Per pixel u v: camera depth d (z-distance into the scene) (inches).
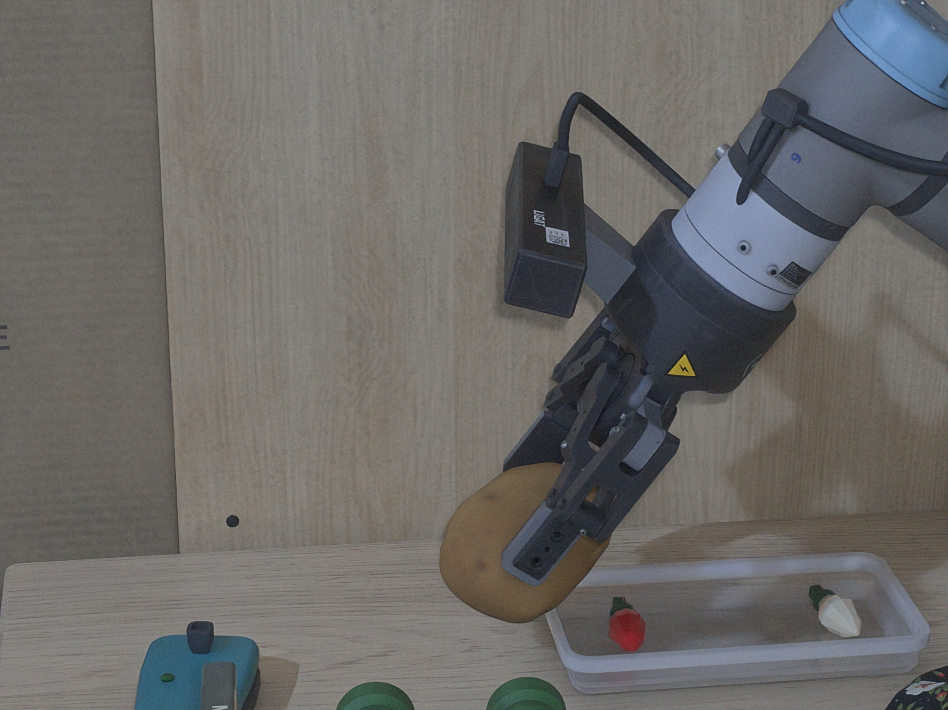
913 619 45.15
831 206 40.25
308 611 47.31
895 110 39.43
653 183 48.88
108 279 49.09
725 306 40.78
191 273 48.27
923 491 52.20
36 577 48.74
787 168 40.07
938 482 52.17
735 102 48.50
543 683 41.74
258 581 48.55
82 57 47.41
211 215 47.90
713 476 51.40
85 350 49.56
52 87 47.54
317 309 48.89
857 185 40.13
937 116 39.72
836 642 44.35
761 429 51.16
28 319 49.17
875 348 50.84
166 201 47.67
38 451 50.21
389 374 49.60
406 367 49.59
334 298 48.85
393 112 47.64
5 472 50.28
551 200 41.53
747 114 48.63
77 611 47.33
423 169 48.14
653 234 41.60
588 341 45.29
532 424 45.55
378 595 47.96
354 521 50.67
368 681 44.67
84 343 49.51
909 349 50.95
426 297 49.11
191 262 48.19
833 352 50.75
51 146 47.96
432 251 48.78
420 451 50.30
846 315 50.48
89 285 49.08
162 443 50.51
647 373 41.51
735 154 40.91
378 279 48.83
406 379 49.69
